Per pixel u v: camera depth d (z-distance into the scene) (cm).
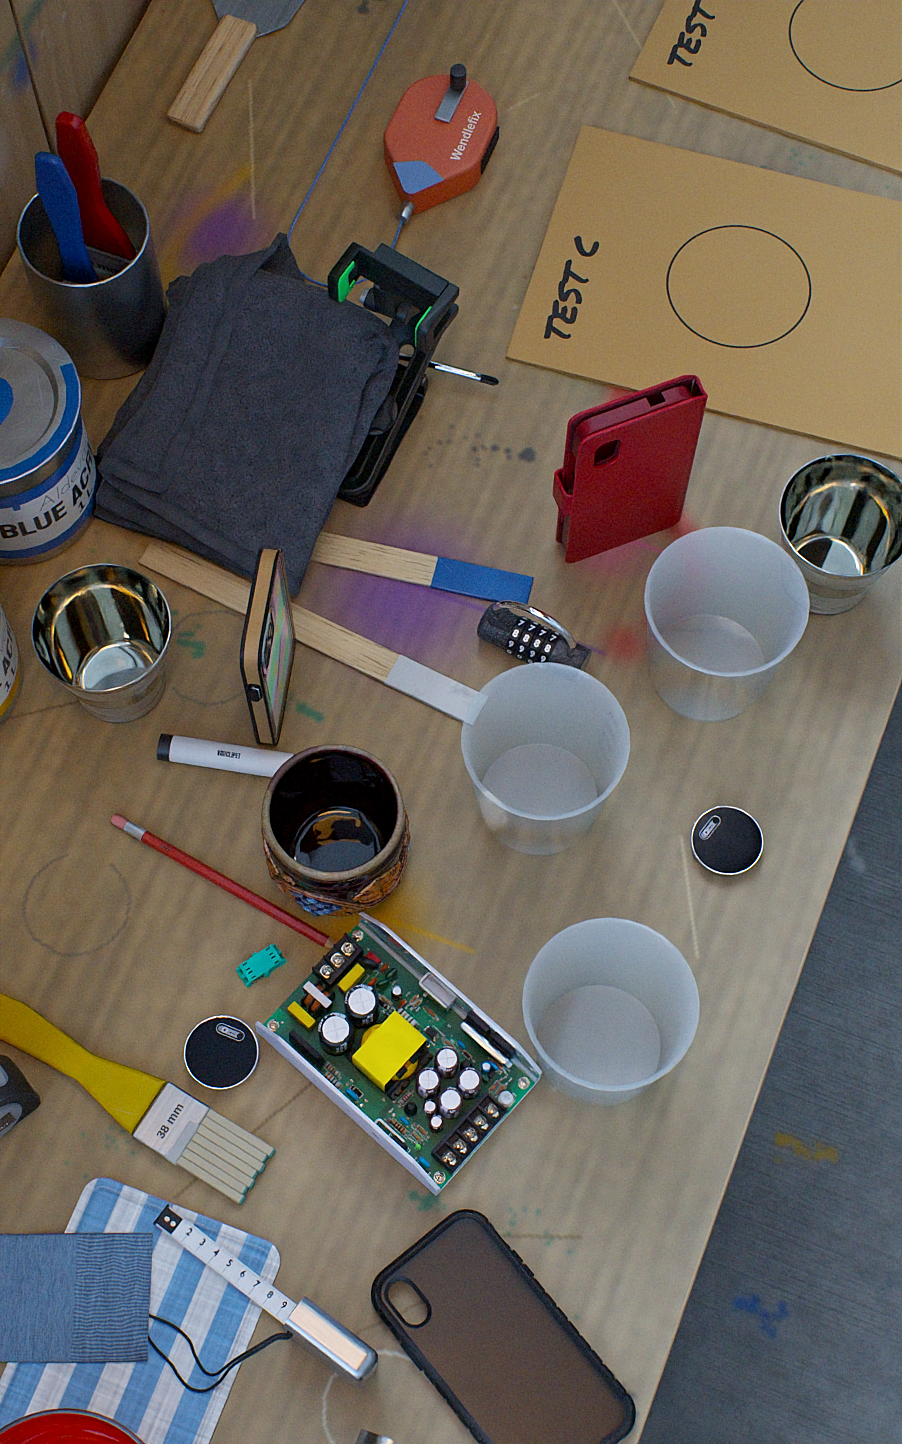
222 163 158.1
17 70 148.0
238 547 144.2
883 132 158.0
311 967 135.9
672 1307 128.1
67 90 157.3
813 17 161.9
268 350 146.3
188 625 144.6
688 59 160.6
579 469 133.4
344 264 131.9
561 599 145.0
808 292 153.1
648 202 156.0
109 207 146.3
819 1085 223.3
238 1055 132.8
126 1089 132.2
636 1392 126.4
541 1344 126.3
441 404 150.6
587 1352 126.1
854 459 138.6
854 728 141.4
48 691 142.9
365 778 134.4
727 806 138.4
